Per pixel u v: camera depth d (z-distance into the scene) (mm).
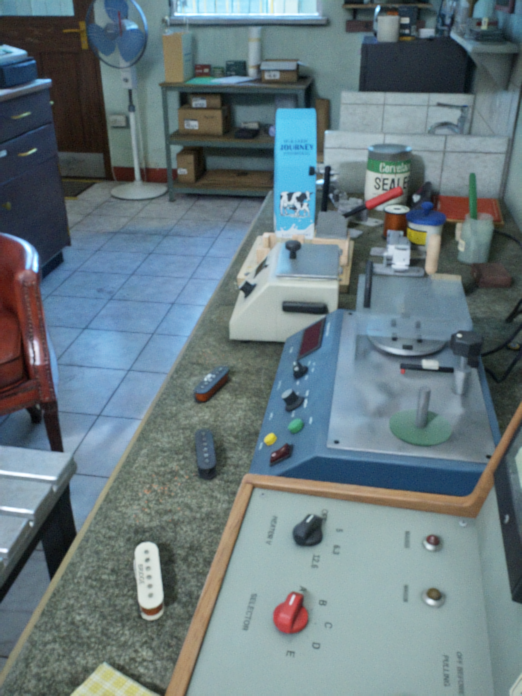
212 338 1035
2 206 2795
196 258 3546
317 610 478
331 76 4362
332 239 1232
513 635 417
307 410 717
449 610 477
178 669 433
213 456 750
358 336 837
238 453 780
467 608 479
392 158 1549
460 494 624
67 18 4469
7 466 727
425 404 643
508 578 426
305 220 1405
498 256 1338
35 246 3104
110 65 4215
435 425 662
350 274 1260
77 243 3763
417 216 1350
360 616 473
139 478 742
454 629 463
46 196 3172
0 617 1535
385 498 570
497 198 1707
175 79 4146
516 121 1612
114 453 2071
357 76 4335
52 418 1757
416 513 565
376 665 439
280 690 424
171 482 735
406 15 2423
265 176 4501
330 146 1715
